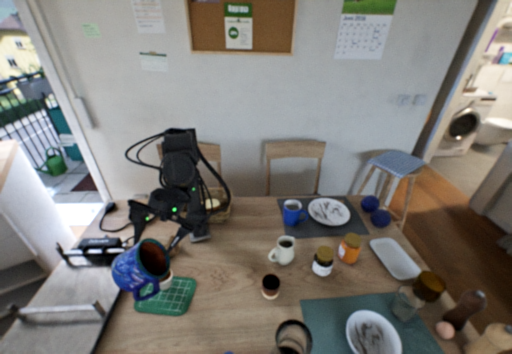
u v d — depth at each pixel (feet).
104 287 2.537
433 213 7.556
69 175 8.832
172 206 1.531
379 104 5.284
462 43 8.276
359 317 2.285
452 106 8.867
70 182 8.462
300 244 3.207
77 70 4.515
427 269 2.927
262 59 4.615
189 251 3.064
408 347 2.205
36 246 3.691
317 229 3.438
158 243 1.722
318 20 4.311
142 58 4.469
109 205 3.668
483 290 5.378
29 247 3.469
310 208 3.743
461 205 7.932
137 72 4.602
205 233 3.247
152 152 5.589
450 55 4.797
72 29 4.149
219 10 4.101
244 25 4.243
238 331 2.288
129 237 3.119
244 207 3.815
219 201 3.890
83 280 2.598
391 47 4.643
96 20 4.099
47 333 2.157
